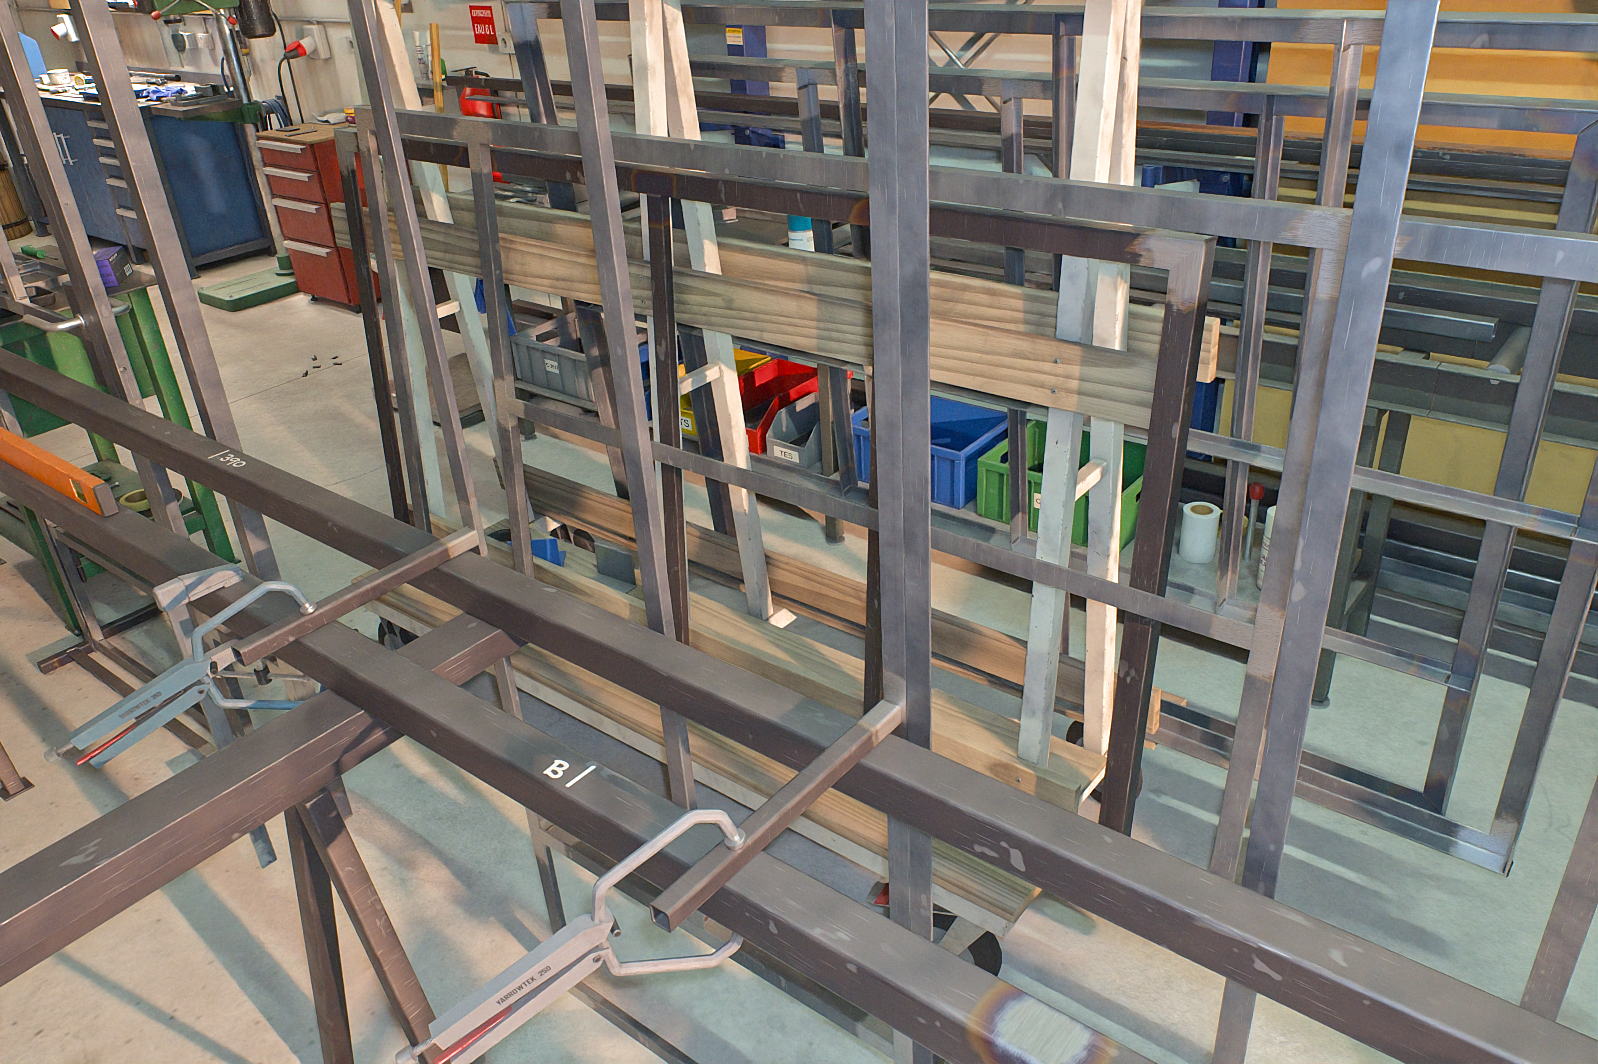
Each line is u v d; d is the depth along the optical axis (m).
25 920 1.223
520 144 2.135
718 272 2.294
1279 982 1.022
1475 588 1.778
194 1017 2.185
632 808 1.212
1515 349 2.300
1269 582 1.525
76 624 3.362
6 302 2.583
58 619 3.448
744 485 2.065
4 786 2.759
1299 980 1.008
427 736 1.392
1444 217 2.962
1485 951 2.149
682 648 1.458
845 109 1.985
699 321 2.114
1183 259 1.498
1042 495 1.816
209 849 1.391
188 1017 2.186
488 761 1.317
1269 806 1.045
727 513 2.842
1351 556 2.575
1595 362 2.421
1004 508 3.100
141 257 6.852
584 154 1.246
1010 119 1.864
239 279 6.220
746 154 1.824
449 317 5.473
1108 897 1.109
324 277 5.783
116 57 1.875
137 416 2.229
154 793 1.369
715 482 2.796
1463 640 1.831
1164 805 2.522
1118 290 1.749
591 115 1.216
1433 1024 0.943
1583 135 1.418
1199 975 2.139
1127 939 2.219
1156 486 1.624
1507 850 1.916
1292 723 0.996
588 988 2.186
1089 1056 0.934
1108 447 1.894
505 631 1.638
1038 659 1.924
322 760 1.458
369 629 3.305
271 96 6.304
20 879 1.259
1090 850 1.125
